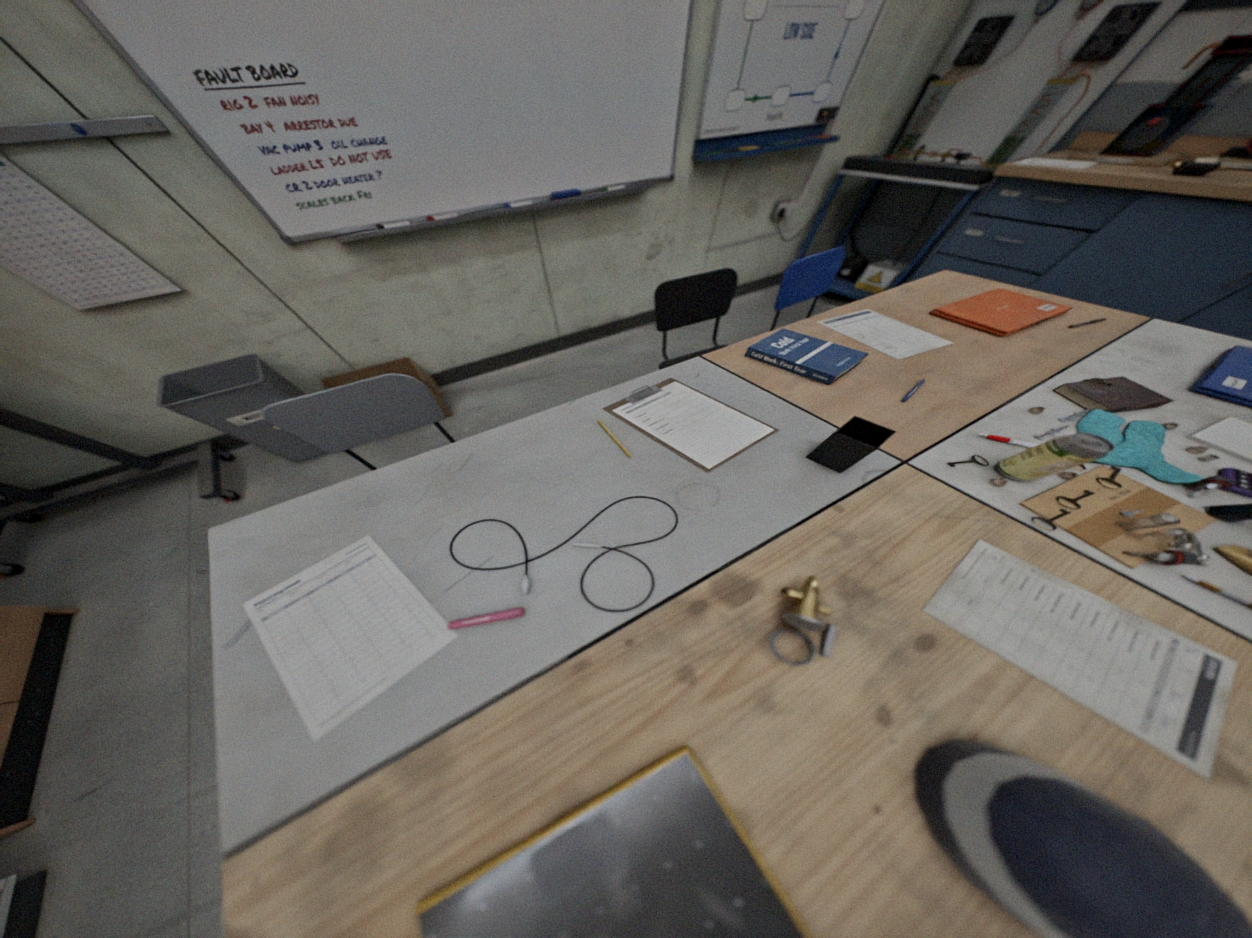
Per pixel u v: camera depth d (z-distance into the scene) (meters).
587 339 2.192
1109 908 0.236
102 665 1.063
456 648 0.441
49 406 1.211
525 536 0.544
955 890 0.300
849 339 0.889
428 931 0.288
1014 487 0.572
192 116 0.866
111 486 1.396
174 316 1.170
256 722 0.397
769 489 0.587
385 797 0.352
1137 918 0.231
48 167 0.838
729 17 1.192
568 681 0.413
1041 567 0.482
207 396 1.171
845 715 0.382
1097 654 0.410
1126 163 1.364
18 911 0.725
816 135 1.747
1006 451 0.623
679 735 0.376
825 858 0.314
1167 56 1.332
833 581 0.480
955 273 1.128
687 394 0.757
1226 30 1.233
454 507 0.586
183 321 1.192
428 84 1.005
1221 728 0.363
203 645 1.091
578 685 0.410
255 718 0.400
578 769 0.360
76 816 0.841
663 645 0.435
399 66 0.954
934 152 1.760
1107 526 0.515
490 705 0.401
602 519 0.560
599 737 0.377
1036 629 0.430
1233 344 0.813
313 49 0.869
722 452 0.641
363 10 0.857
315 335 1.425
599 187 1.456
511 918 0.291
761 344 0.834
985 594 0.459
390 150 1.079
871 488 0.581
